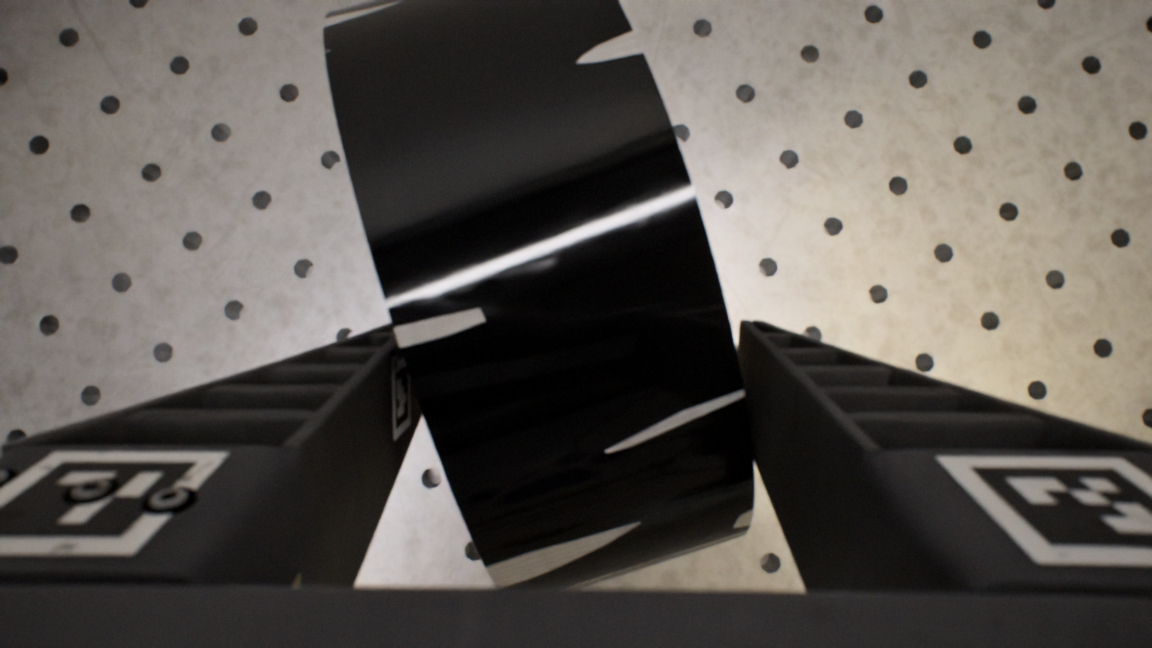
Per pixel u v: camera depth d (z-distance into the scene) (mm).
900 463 77
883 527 75
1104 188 252
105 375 242
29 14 252
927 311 248
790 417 107
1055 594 59
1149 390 247
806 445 100
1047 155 253
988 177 252
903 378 108
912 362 247
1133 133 260
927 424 90
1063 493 71
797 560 104
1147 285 250
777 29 256
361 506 105
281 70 252
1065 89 255
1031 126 254
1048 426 89
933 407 100
